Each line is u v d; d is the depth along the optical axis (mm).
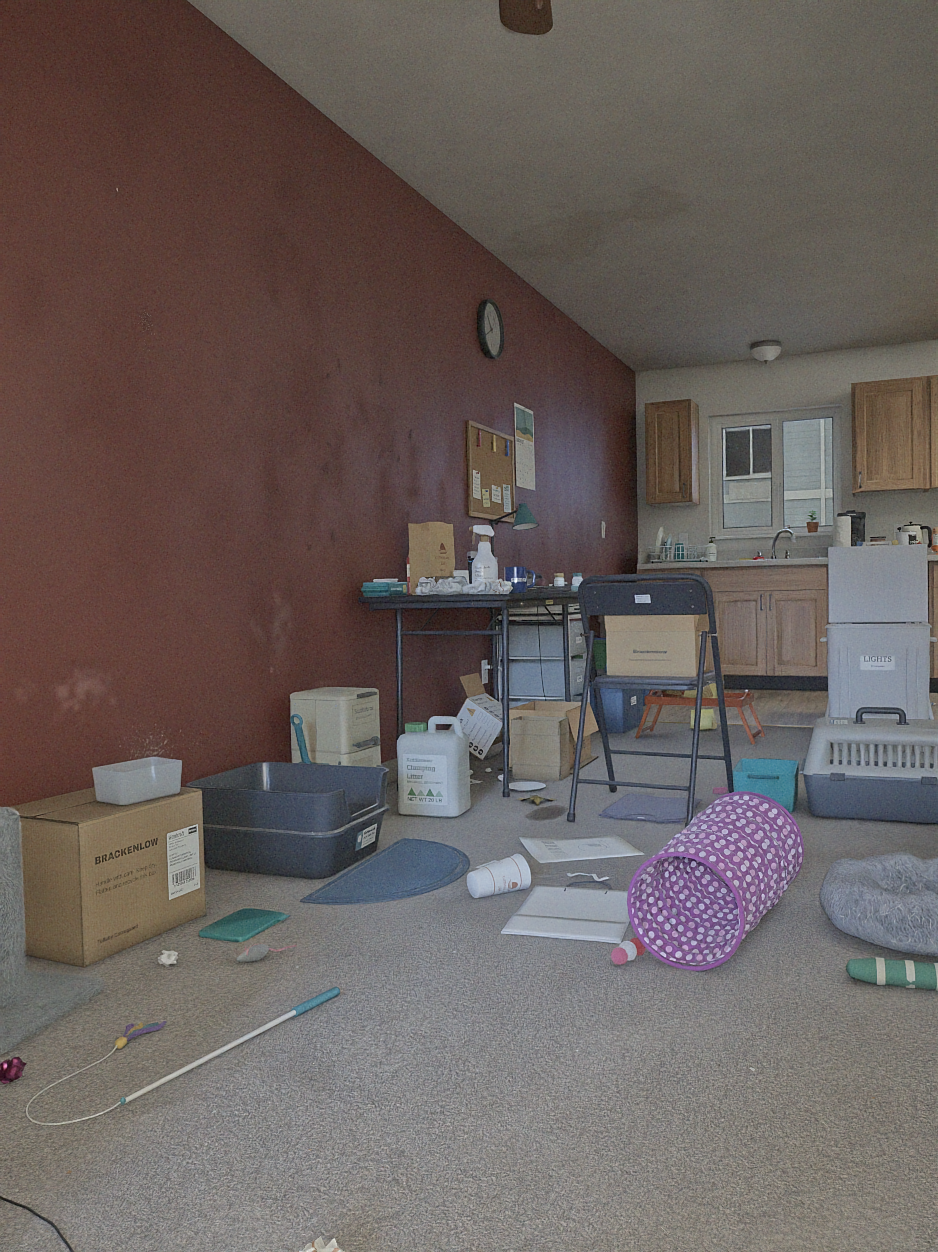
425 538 3921
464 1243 1126
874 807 3052
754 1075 1496
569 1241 1125
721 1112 1393
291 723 2982
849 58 3164
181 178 2752
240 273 3001
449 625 4420
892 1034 1621
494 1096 1451
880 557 4612
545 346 5689
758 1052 1569
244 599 3011
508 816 3238
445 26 2935
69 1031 1701
